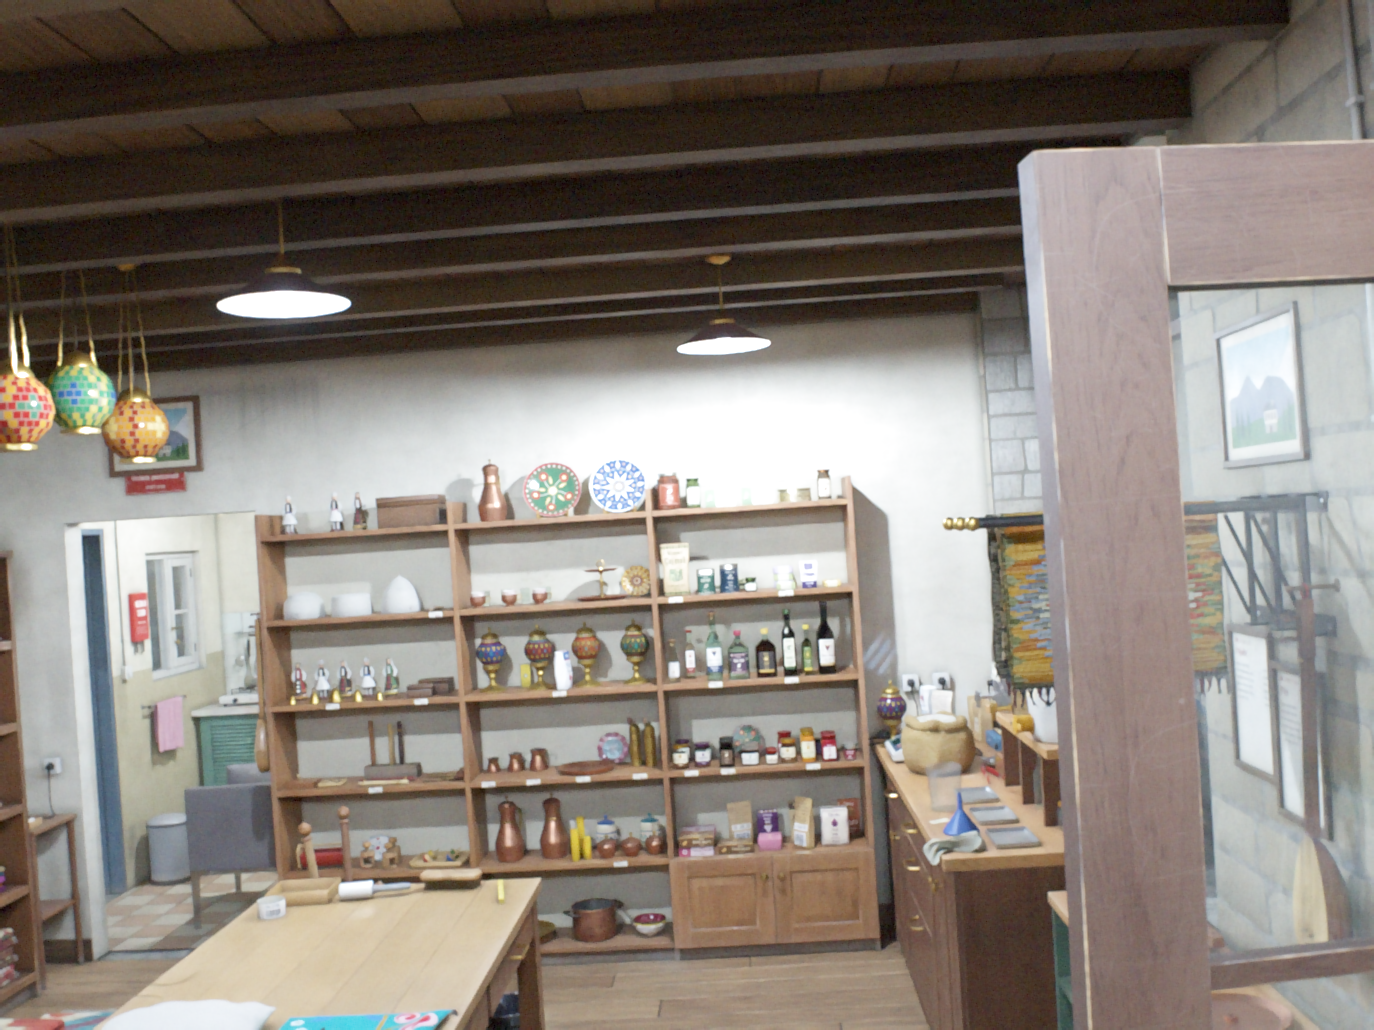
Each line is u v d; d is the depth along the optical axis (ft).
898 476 19.190
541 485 19.022
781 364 19.281
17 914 18.149
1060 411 3.207
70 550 19.909
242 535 29.134
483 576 19.436
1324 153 3.261
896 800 16.914
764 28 8.044
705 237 13.529
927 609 19.160
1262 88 8.398
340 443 19.571
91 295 13.823
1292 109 7.986
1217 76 9.152
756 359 19.298
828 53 8.028
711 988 17.074
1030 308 3.315
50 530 19.768
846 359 19.241
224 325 16.219
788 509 19.239
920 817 13.873
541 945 18.521
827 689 19.193
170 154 10.066
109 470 19.683
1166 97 9.722
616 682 19.020
